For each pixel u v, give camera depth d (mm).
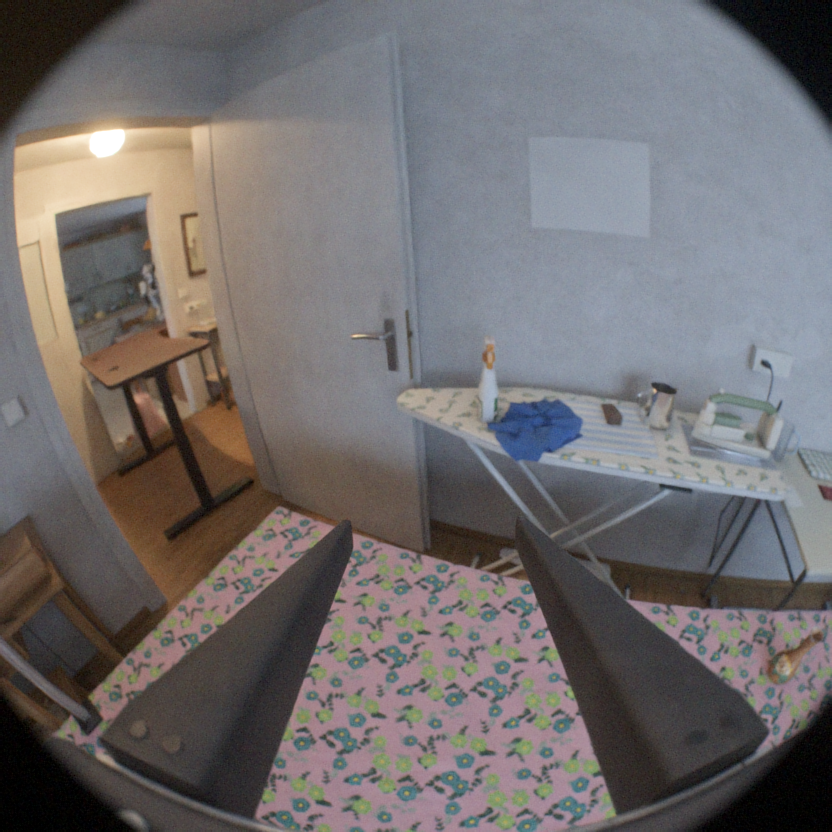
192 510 1979
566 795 300
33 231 1372
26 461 803
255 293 1444
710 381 989
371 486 1630
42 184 1342
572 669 79
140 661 481
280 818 280
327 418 1564
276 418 1740
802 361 787
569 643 84
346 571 722
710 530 1188
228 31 876
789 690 296
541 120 867
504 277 1158
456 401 1127
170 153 2243
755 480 664
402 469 1492
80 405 2020
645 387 1106
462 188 1074
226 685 57
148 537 1752
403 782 351
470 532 1728
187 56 912
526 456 869
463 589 669
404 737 418
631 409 1010
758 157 605
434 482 1689
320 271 1249
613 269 995
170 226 2504
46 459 882
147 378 1519
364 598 661
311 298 1321
